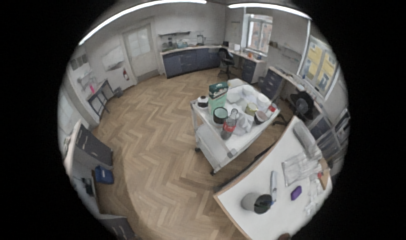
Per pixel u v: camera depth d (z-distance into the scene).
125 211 0.472
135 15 0.793
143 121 1.574
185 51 2.222
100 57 1.020
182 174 1.028
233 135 0.435
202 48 2.367
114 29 0.707
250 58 1.924
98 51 0.808
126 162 1.032
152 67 2.711
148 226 0.426
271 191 0.232
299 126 0.450
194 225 0.565
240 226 0.157
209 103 0.475
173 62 2.312
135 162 1.061
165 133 1.418
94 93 1.080
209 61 2.850
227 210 0.220
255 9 0.937
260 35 1.736
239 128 0.432
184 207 0.740
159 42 2.031
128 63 1.922
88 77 0.912
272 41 1.328
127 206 0.554
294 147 0.356
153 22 1.351
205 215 0.673
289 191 0.205
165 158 1.156
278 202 0.189
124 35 1.207
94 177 0.593
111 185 0.685
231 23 2.047
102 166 0.715
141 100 2.009
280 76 1.414
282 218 0.111
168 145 1.287
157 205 0.708
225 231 0.478
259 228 0.122
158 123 1.546
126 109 1.819
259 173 0.306
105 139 1.232
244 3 0.691
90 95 1.030
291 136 0.407
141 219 0.480
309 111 0.660
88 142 0.510
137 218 0.468
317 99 0.889
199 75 2.750
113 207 0.407
